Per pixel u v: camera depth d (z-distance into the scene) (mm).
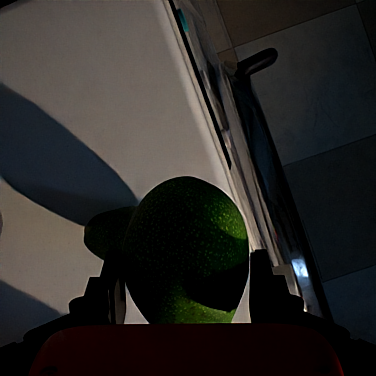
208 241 255
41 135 540
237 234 264
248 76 860
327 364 191
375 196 1484
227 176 558
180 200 260
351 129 1464
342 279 1526
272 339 204
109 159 537
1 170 550
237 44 1462
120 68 523
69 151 540
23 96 536
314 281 737
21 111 539
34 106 537
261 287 252
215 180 530
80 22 520
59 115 536
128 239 270
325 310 754
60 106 534
